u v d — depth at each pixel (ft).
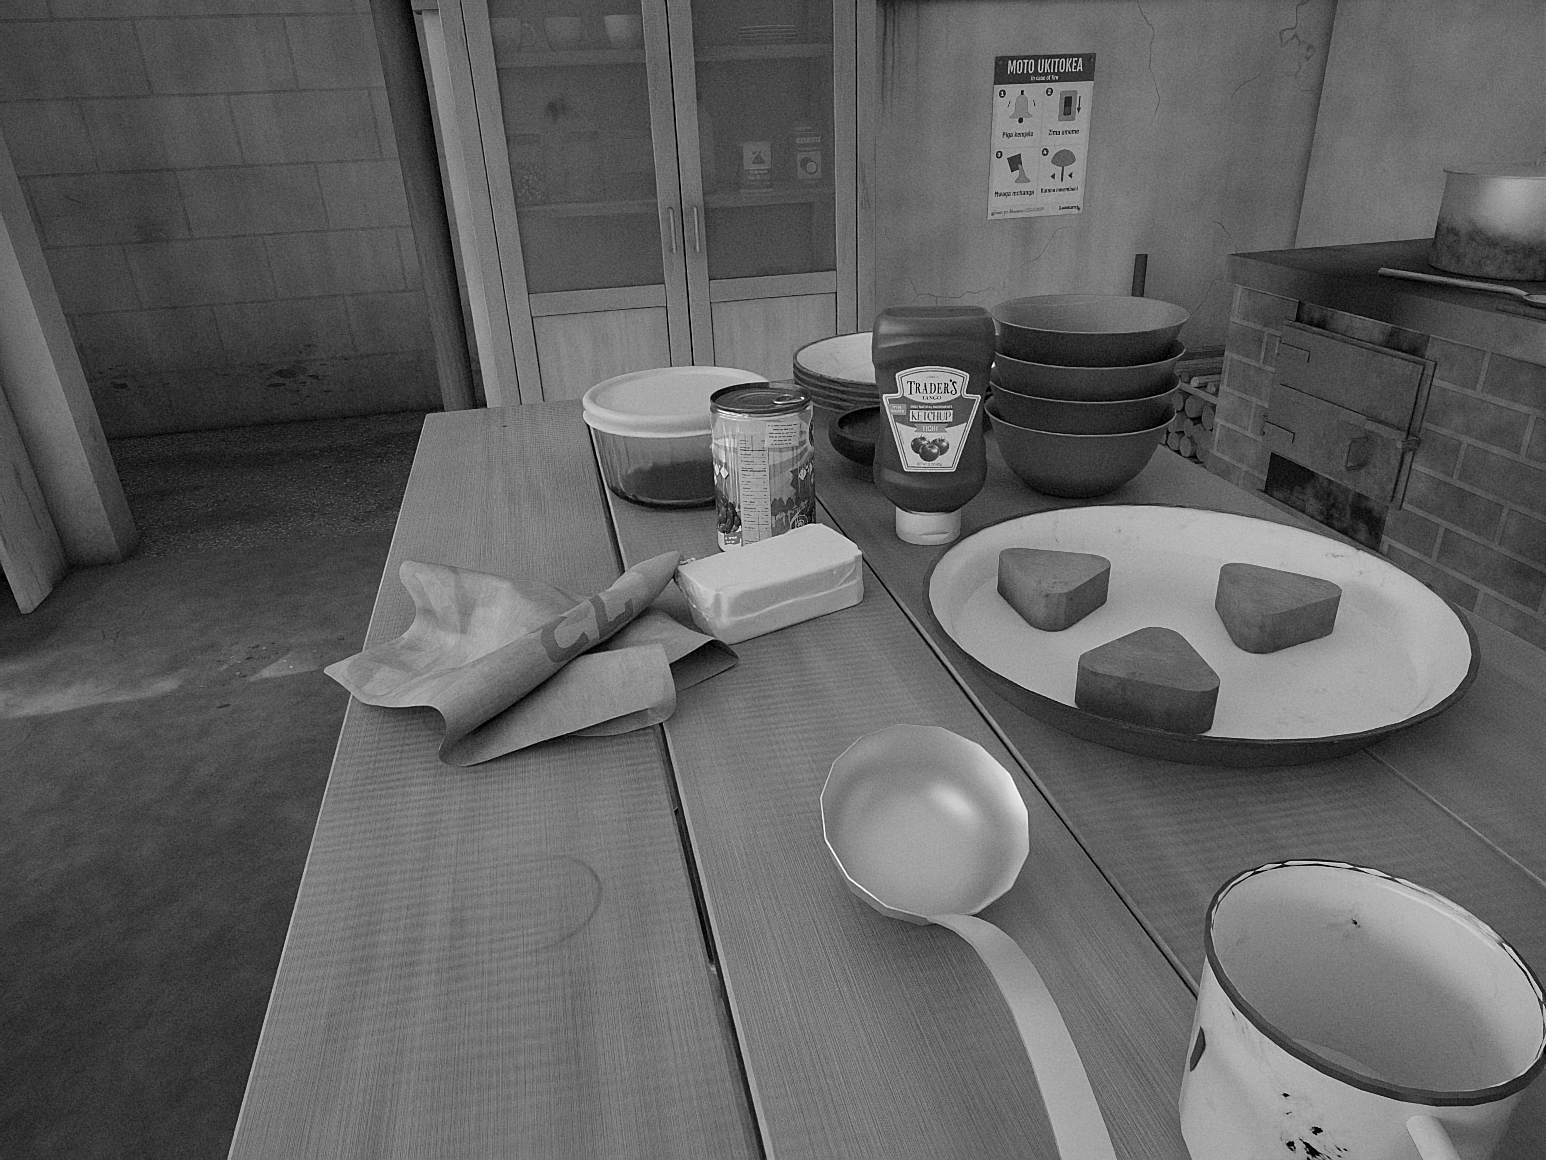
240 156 11.708
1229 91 9.749
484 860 1.514
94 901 5.226
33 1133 4.048
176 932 5.009
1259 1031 0.895
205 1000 4.621
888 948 1.328
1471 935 0.990
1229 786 1.604
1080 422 2.514
